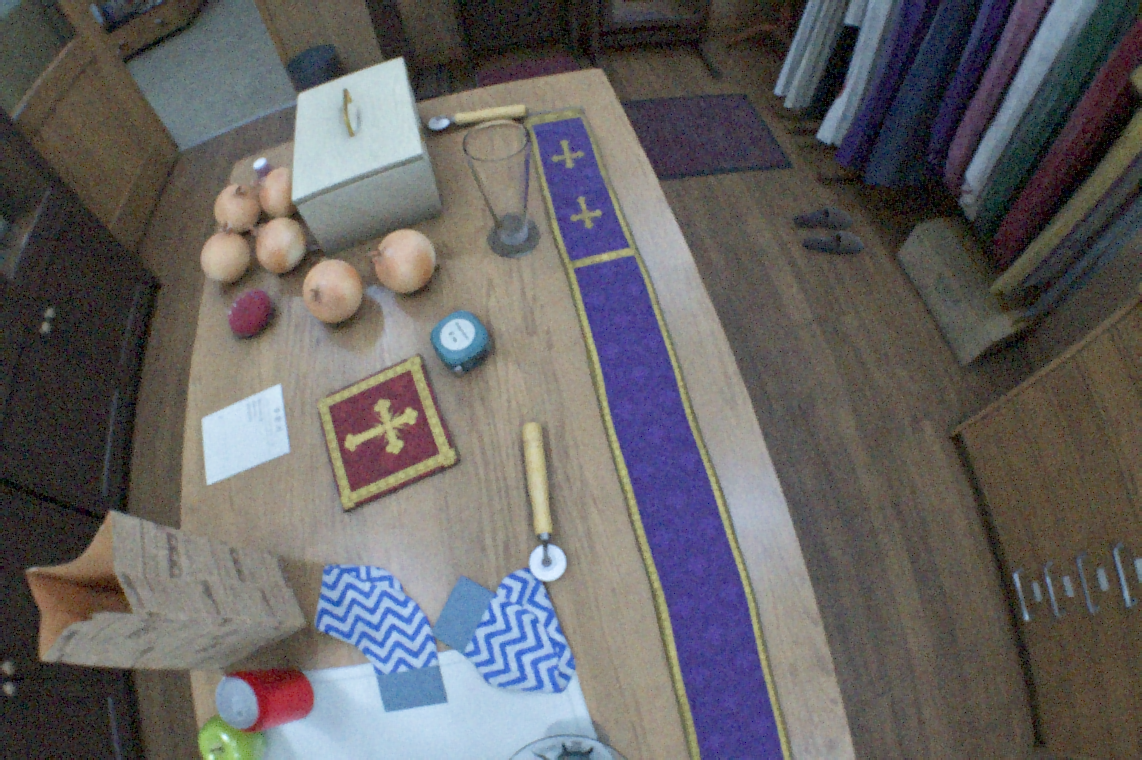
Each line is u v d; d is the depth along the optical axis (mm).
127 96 1760
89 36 1386
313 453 611
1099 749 685
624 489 579
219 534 563
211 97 2537
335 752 452
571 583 540
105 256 1471
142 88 2824
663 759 451
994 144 1002
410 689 486
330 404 631
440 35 2249
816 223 1824
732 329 1649
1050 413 993
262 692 387
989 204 1106
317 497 586
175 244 1960
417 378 643
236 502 583
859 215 1863
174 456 1509
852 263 1758
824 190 1921
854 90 1528
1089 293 1202
